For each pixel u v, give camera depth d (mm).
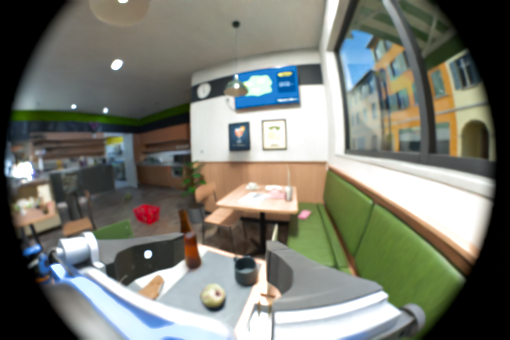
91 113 2900
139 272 62
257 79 1819
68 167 2282
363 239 590
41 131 1360
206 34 1371
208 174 2384
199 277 410
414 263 215
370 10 628
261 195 1355
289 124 1899
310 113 1793
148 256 72
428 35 423
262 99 1875
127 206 2568
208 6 934
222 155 2267
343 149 1394
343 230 880
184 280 385
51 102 1306
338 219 1030
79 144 2509
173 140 4706
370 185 644
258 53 1883
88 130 2888
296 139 1893
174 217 2310
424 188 276
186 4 850
